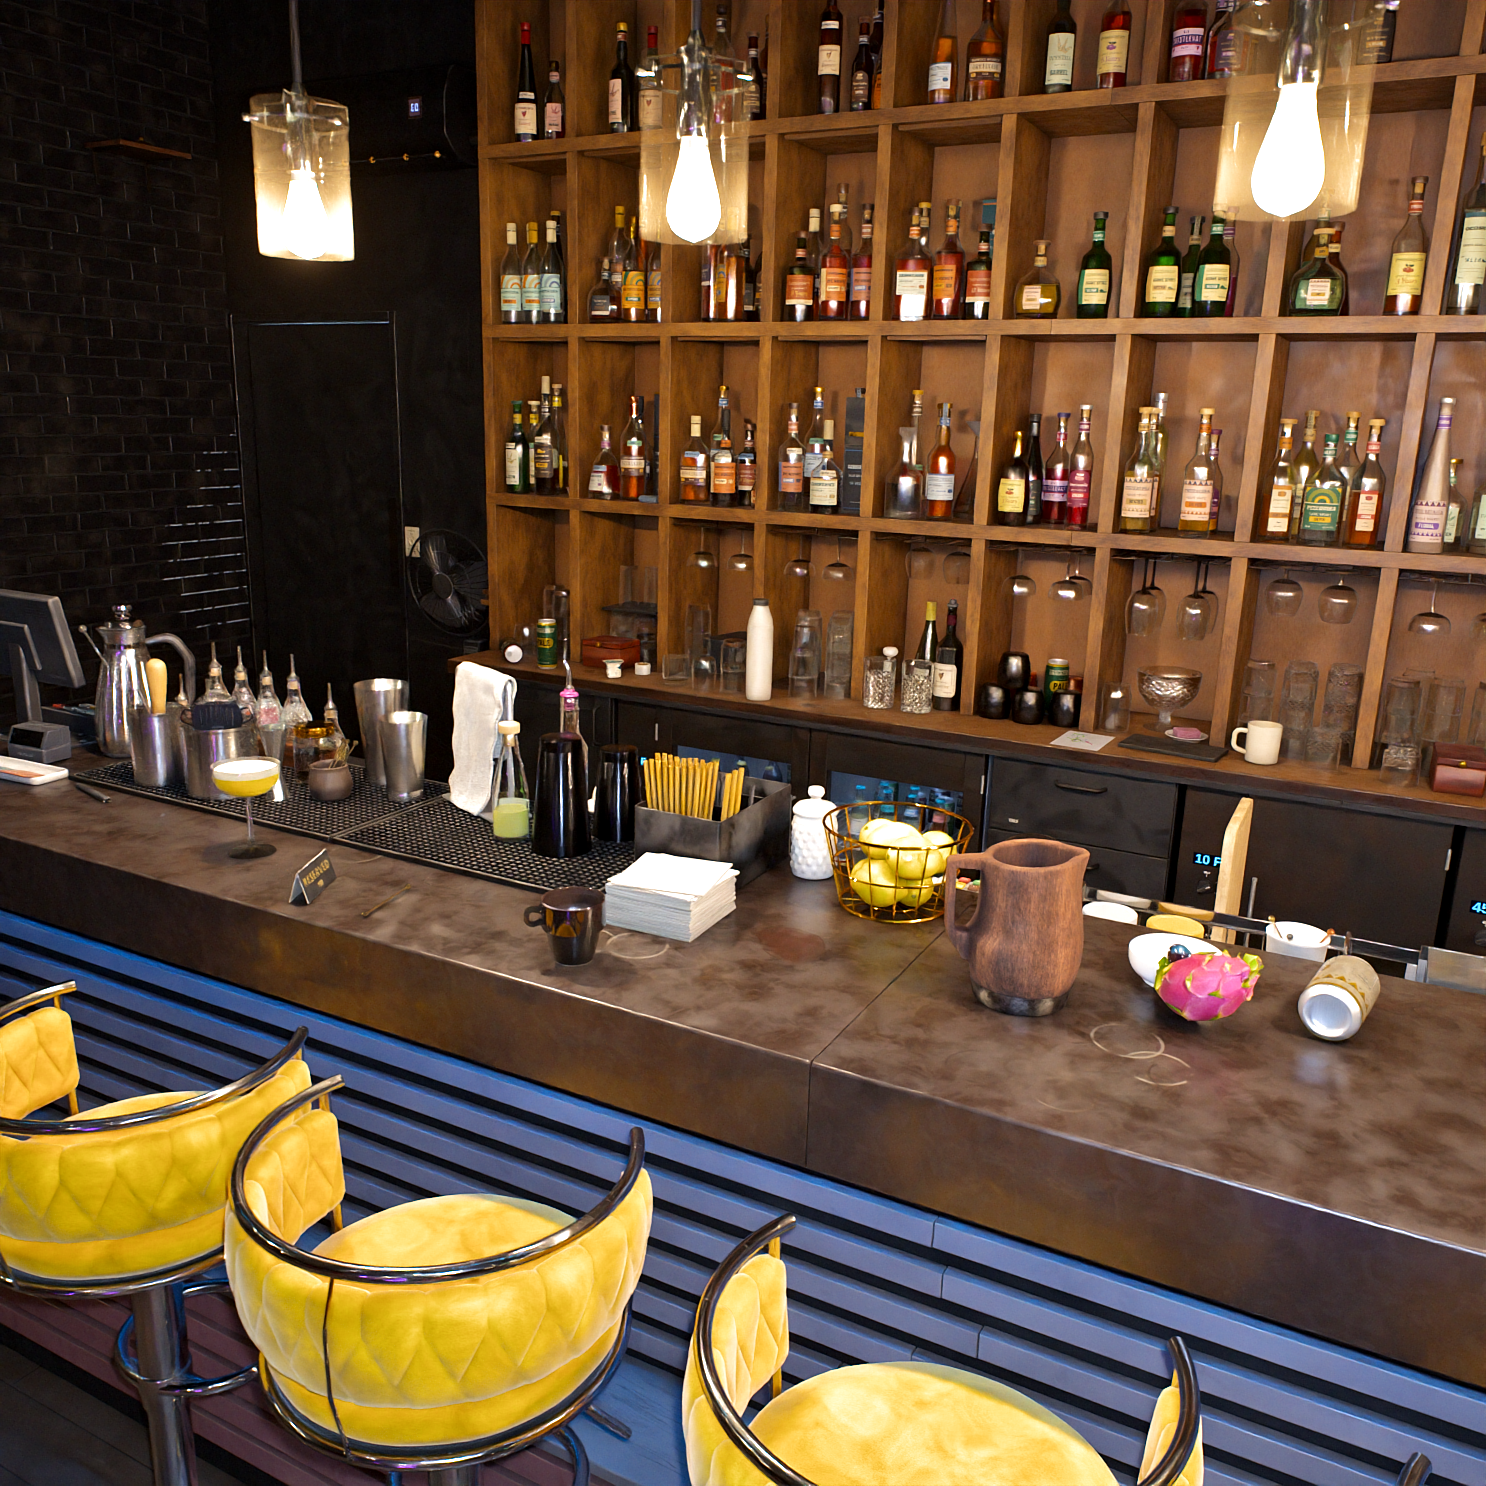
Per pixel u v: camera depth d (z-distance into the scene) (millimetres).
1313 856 3108
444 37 4464
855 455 3777
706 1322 1080
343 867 1840
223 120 5026
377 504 5154
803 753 3722
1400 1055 1370
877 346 3567
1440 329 2923
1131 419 3385
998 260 3362
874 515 3699
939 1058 1337
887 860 1665
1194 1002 1389
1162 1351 1392
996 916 1423
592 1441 1654
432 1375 1142
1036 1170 1223
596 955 1567
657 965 1543
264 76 4882
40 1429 2198
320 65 4745
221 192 5110
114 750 2356
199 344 5126
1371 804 3002
